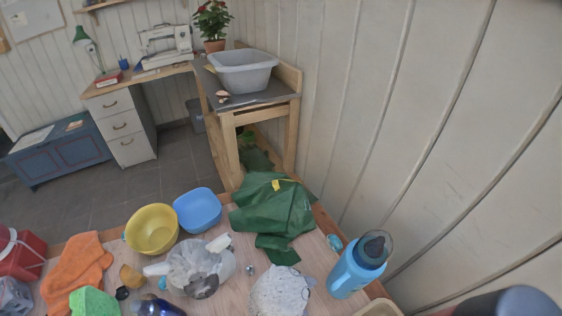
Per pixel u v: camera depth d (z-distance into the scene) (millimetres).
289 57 645
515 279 189
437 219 321
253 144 964
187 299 319
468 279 268
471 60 205
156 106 1890
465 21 189
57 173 1383
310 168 748
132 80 1205
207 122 1184
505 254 205
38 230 1072
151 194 1407
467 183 256
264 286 228
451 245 298
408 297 421
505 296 78
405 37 285
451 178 281
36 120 1334
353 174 532
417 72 287
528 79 146
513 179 188
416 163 343
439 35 230
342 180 587
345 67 439
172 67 1355
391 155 397
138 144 1522
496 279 219
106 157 1555
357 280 241
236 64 749
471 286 265
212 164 1656
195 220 445
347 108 481
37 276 289
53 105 1361
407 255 408
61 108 1417
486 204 230
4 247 238
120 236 406
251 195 463
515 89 163
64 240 1050
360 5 338
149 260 370
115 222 1204
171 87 1848
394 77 337
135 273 304
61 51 1170
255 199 463
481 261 244
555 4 93
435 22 227
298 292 225
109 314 249
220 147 1002
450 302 306
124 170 1596
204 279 248
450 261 303
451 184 283
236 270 368
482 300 93
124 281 293
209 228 437
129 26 1343
